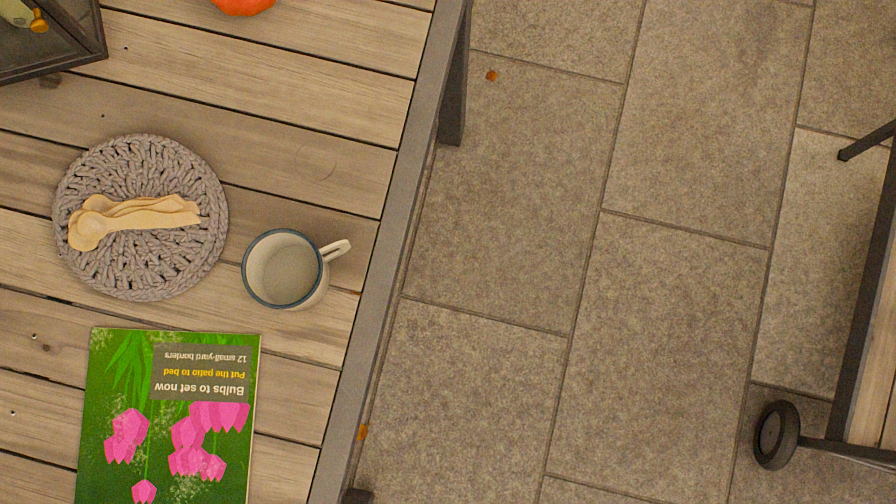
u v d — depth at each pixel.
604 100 1.669
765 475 1.555
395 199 0.875
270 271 0.858
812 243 1.626
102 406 0.833
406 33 0.905
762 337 1.596
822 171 1.649
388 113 0.890
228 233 0.867
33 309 0.853
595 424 1.567
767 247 1.627
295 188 0.876
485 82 1.673
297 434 0.835
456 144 1.632
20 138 0.882
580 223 1.628
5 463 0.828
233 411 0.833
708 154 1.653
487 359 1.584
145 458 0.825
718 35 1.693
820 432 1.569
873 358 1.352
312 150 0.883
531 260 1.616
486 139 1.654
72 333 0.849
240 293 0.858
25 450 0.831
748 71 1.681
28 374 0.855
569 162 1.648
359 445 1.559
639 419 1.569
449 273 1.610
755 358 1.590
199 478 0.823
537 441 1.561
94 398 0.834
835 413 1.340
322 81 0.895
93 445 0.827
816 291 1.611
